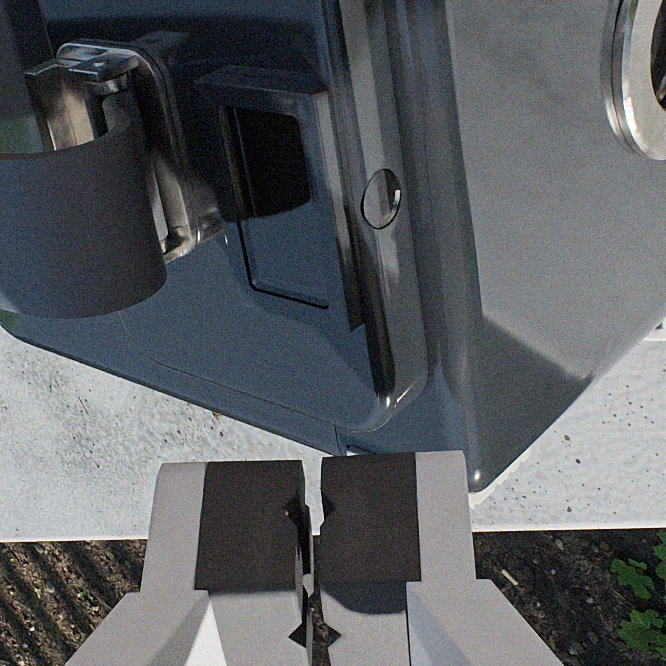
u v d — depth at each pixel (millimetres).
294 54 124
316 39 121
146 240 132
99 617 2329
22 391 442
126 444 411
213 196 142
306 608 126
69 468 446
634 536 1332
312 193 127
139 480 416
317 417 149
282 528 120
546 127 142
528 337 150
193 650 116
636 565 1345
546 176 145
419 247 136
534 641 108
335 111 124
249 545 119
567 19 141
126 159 127
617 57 150
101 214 127
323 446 165
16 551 2449
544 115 142
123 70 137
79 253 128
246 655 124
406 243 135
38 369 427
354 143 125
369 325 135
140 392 389
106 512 443
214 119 132
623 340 170
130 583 2185
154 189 144
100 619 2338
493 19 130
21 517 494
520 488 295
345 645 122
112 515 441
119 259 130
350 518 120
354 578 115
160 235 146
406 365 140
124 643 111
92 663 110
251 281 142
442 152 130
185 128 140
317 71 123
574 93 146
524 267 146
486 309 141
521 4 133
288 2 121
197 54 133
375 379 139
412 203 134
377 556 117
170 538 120
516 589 1498
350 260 131
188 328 158
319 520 357
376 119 127
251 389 155
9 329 207
